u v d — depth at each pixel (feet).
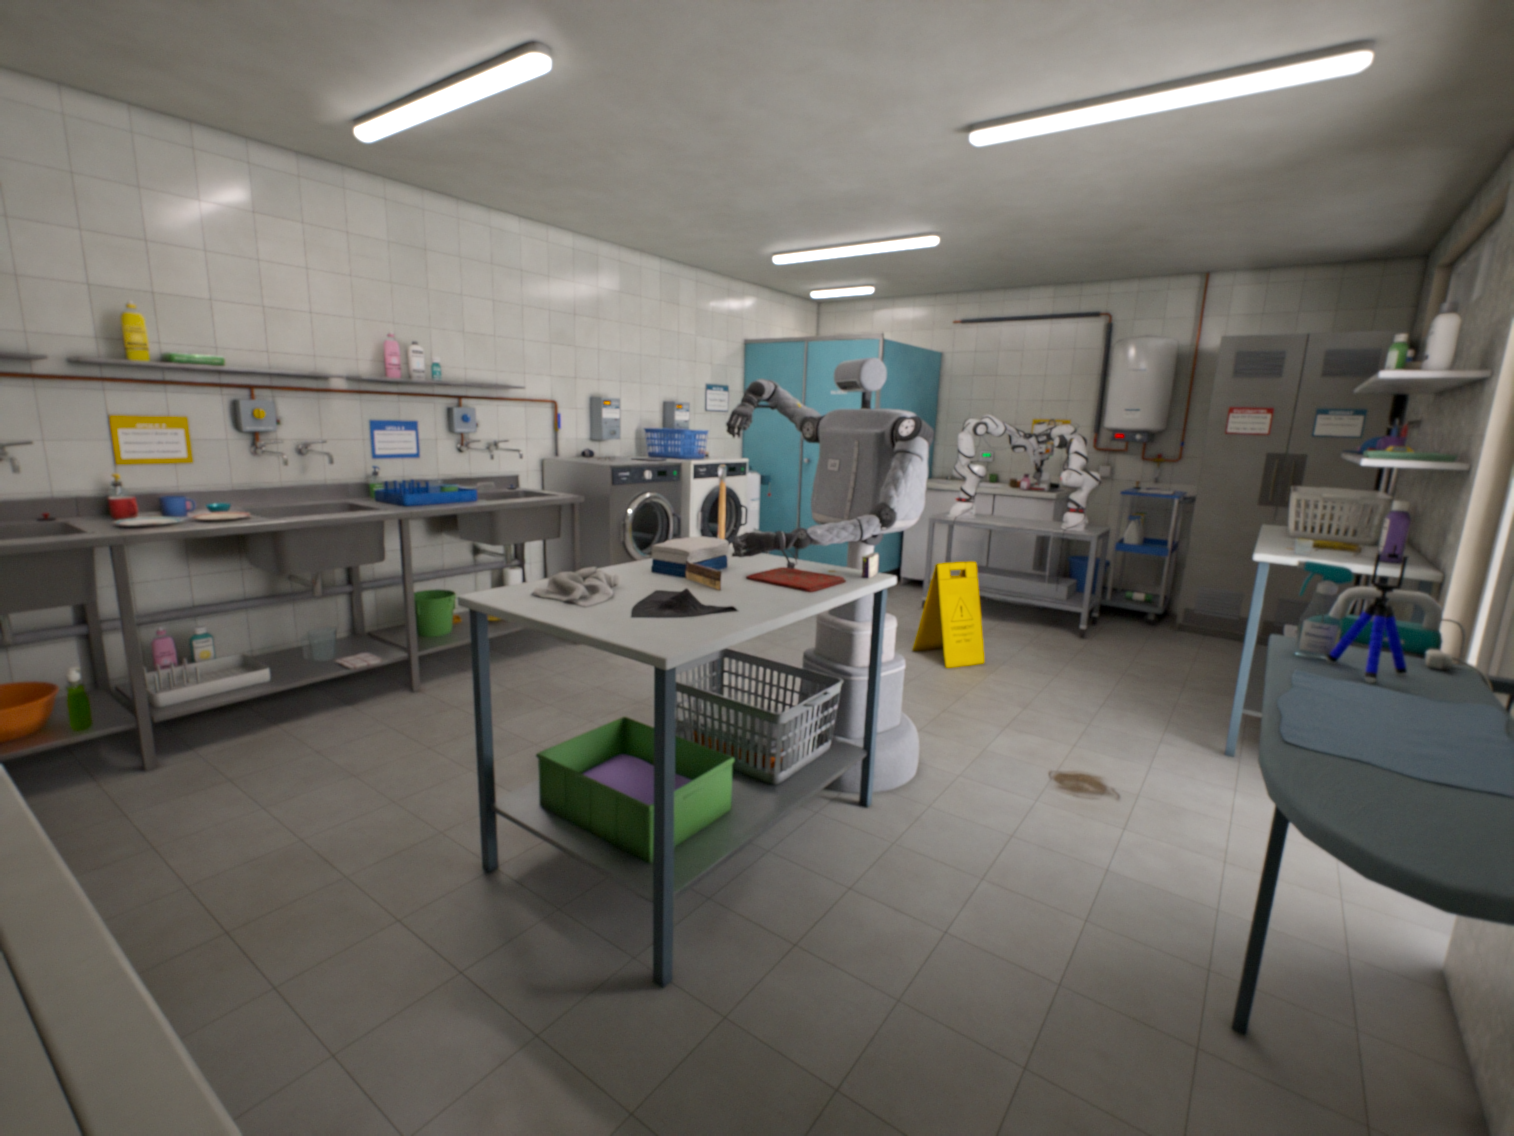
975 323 19.939
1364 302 15.121
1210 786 9.317
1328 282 15.415
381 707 10.887
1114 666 13.939
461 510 11.577
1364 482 14.168
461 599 6.515
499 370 14.018
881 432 8.326
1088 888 7.158
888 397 18.307
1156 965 6.155
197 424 10.267
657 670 5.224
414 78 8.207
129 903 6.484
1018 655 14.413
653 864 5.568
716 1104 4.775
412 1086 4.829
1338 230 12.954
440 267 12.776
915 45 7.122
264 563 10.188
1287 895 7.155
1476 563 8.085
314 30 7.227
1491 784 3.305
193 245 9.934
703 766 7.167
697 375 18.658
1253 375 14.962
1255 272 16.126
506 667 12.762
